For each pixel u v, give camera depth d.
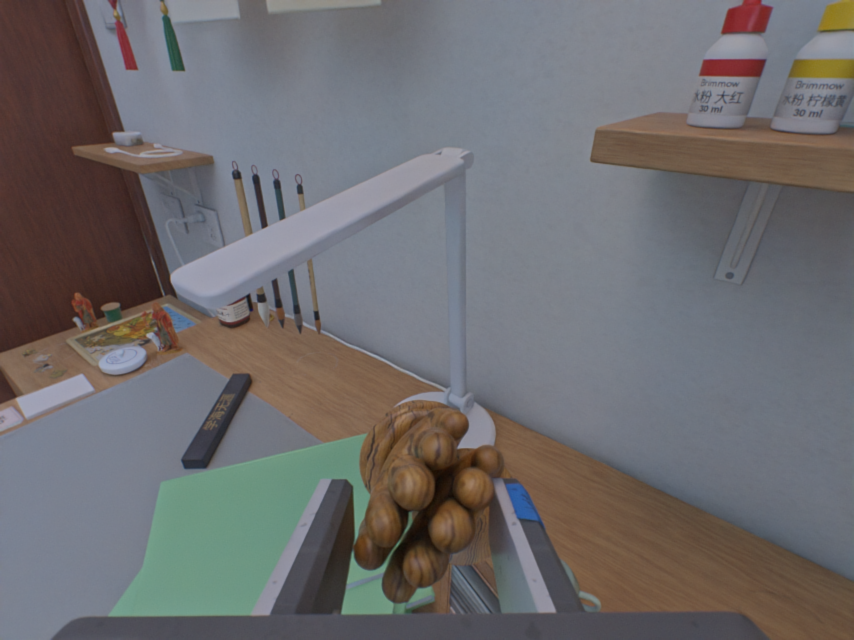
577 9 0.404
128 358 0.727
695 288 0.439
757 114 0.358
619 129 0.274
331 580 0.092
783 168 0.234
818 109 0.247
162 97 0.898
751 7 0.247
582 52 0.415
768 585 0.435
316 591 0.079
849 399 0.398
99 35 0.951
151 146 0.956
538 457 0.576
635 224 0.448
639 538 0.478
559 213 0.492
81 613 0.404
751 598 0.424
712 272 0.424
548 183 0.486
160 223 1.155
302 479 0.462
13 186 0.997
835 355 0.392
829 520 0.451
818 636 0.396
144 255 1.256
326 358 0.769
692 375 0.475
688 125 0.293
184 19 0.608
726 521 0.498
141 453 0.572
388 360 0.795
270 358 0.767
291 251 0.280
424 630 0.056
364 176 0.648
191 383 0.700
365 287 0.750
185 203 1.024
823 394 0.409
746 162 0.242
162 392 0.680
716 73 0.264
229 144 0.822
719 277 0.418
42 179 1.031
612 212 0.457
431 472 0.105
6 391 1.110
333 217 0.319
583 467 0.563
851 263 0.360
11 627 0.393
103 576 0.434
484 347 0.641
